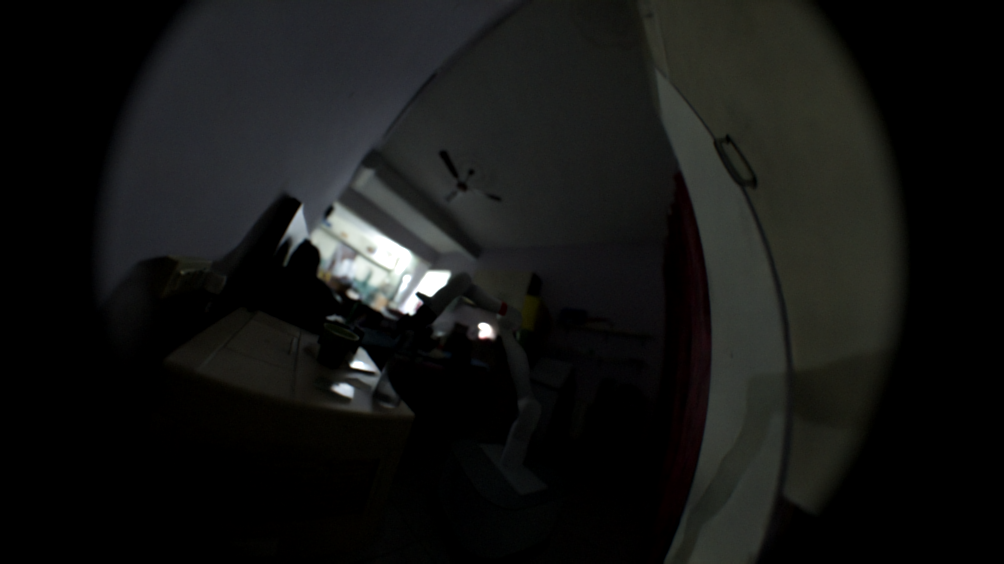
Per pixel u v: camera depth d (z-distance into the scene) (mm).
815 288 106
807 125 84
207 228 224
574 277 3195
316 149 599
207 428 105
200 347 155
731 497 132
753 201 249
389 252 8609
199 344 157
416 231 5497
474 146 2351
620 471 1094
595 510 644
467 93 1720
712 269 511
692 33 260
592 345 2474
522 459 639
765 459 109
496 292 3526
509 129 1993
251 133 217
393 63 549
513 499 440
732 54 167
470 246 4820
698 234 831
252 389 183
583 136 1776
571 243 3569
